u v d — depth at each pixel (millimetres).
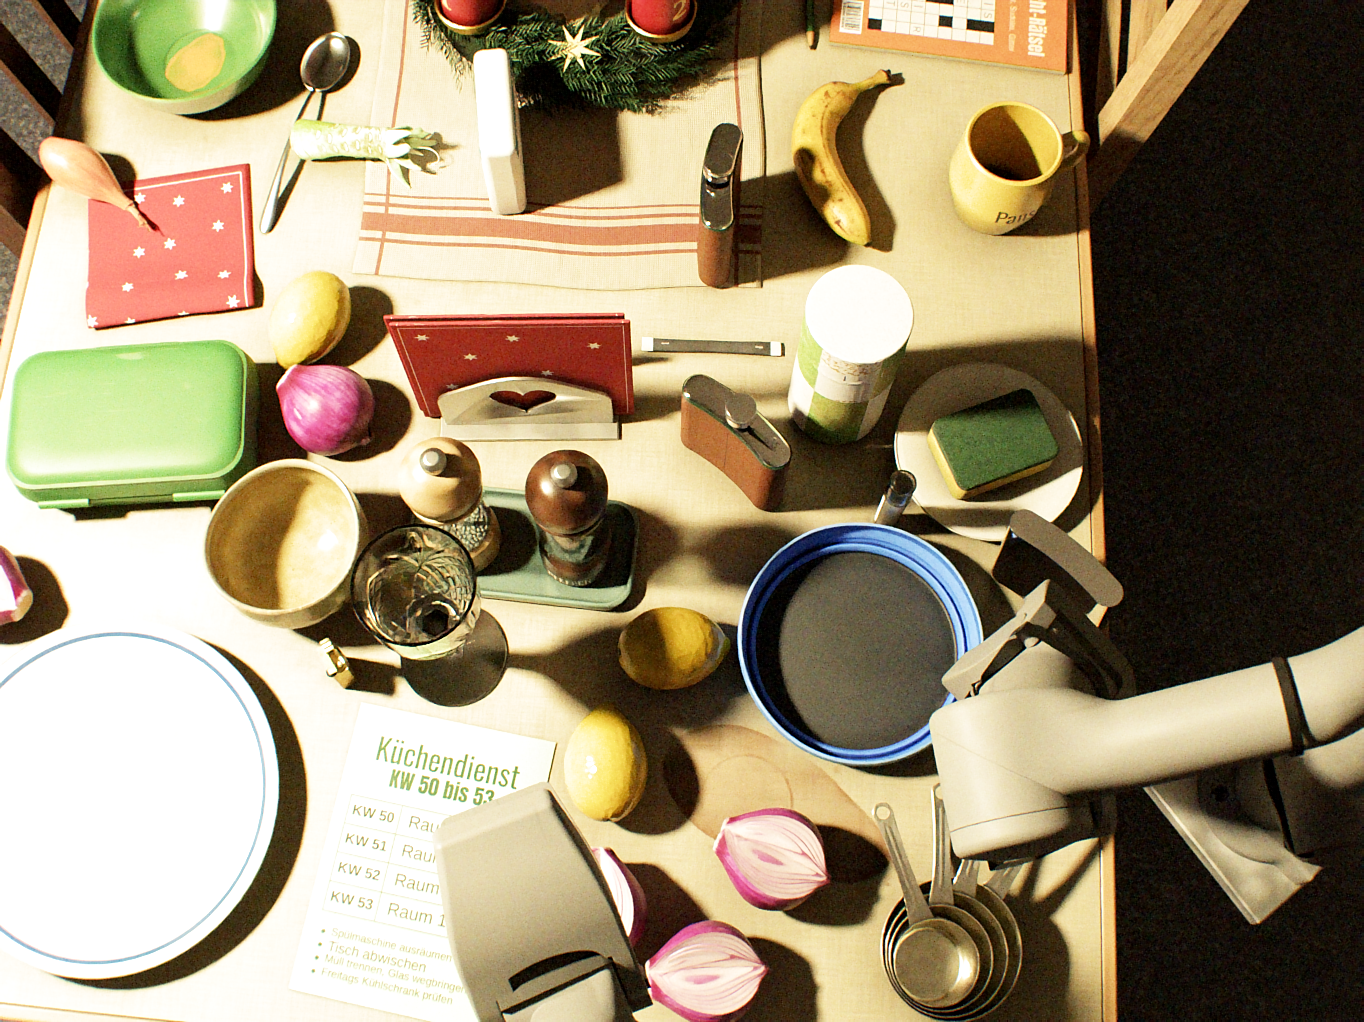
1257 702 612
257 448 1140
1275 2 2210
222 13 1279
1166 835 1787
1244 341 2013
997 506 1134
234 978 1022
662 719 1088
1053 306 1204
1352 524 1925
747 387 1178
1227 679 628
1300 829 937
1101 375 1994
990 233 1218
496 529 1099
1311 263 2056
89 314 1180
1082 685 814
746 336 1193
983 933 1003
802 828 1006
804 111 1227
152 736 1074
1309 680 604
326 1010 1016
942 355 1189
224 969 1024
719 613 1116
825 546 1123
